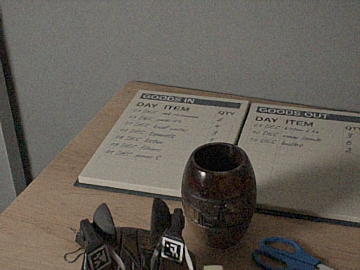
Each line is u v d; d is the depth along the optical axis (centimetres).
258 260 68.4
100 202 79.6
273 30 96.9
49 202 79.9
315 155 85.1
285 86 101.2
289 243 71.1
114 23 106.9
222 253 70.6
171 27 103.2
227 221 67.2
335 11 91.8
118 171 83.0
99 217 48.7
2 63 120.9
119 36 107.9
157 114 95.9
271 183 79.9
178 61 106.1
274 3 94.6
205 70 105.1
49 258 70.9
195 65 105.3
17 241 73.6
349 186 78.7
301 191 78.2
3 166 127.9
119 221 76.1
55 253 71.6
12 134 126.2
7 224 76.4
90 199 80.2
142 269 57.9
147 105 98.5
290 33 96.1
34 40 115.1
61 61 115.4
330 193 77.6
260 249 69.9
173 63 106.7
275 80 101.3
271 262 69.0
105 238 48.5
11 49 118.3
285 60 98.8
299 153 85.7
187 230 74.2
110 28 107.7
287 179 80.5
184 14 101.1
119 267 57.6
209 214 66.9
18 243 73.3
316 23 93.8
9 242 73.5
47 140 127.3
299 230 73.5
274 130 91.2
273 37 97.5
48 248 72.3
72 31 110.9
